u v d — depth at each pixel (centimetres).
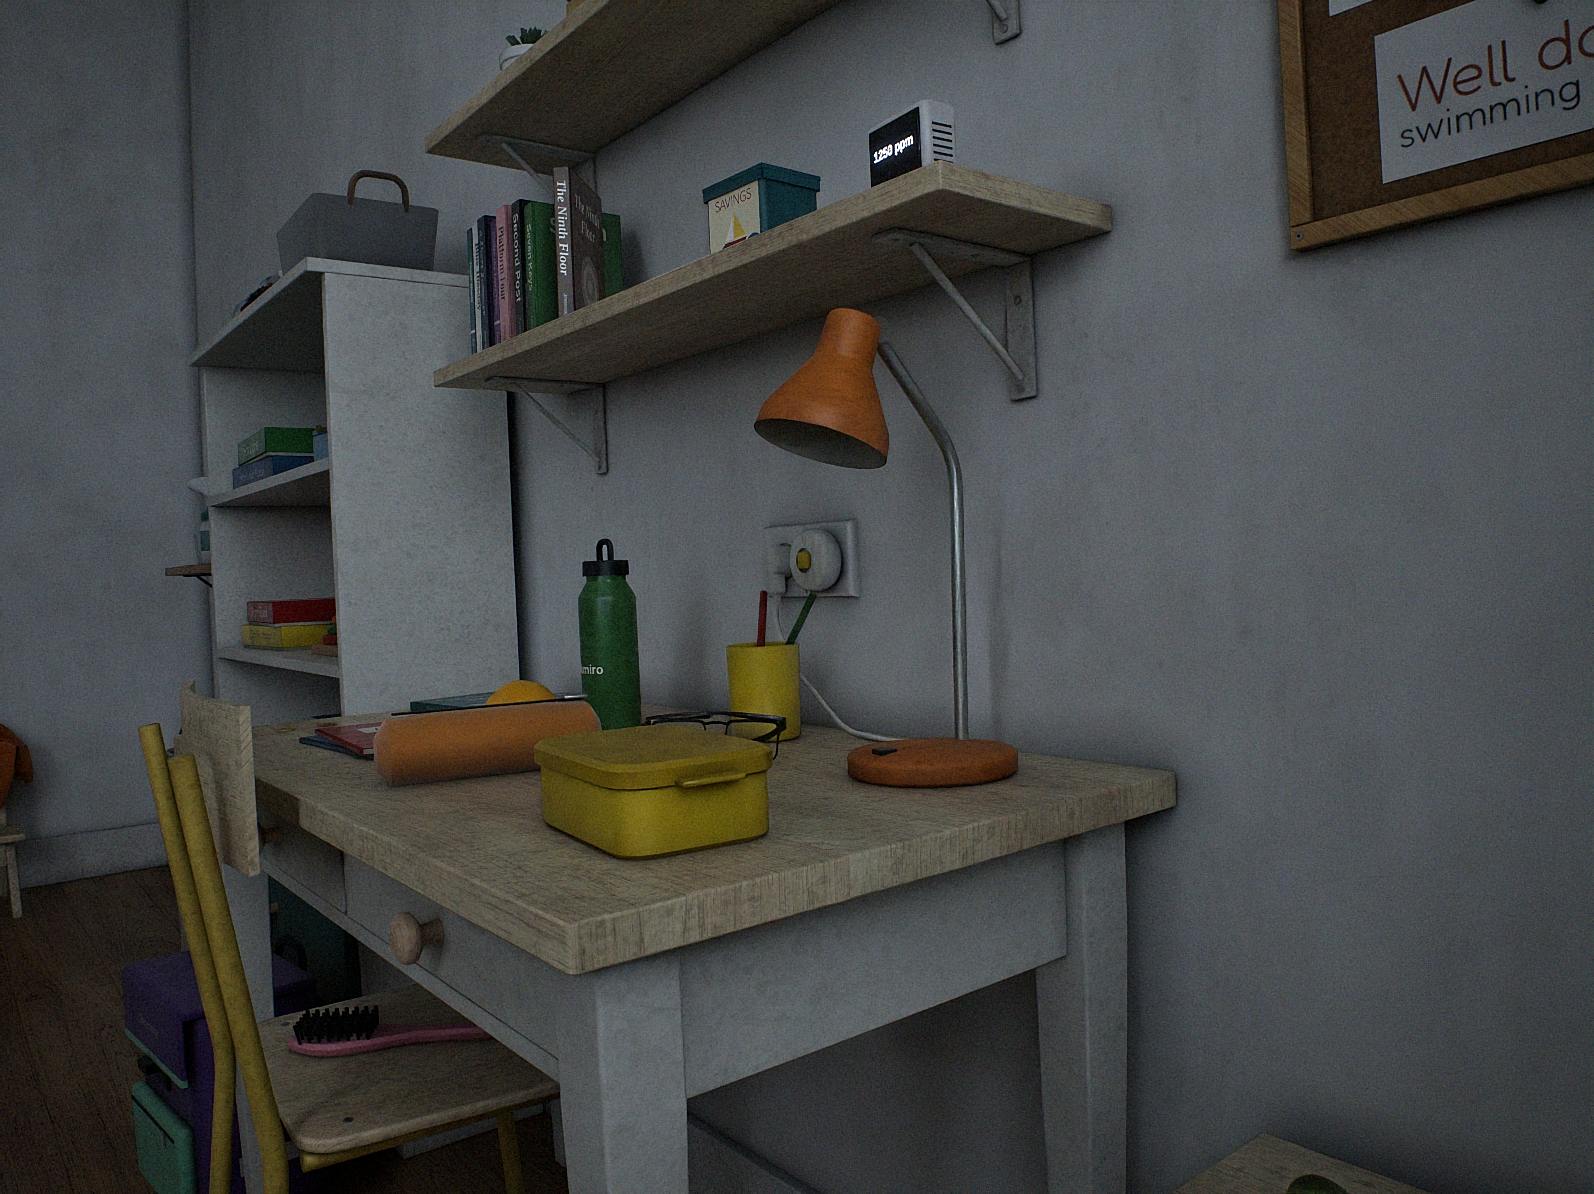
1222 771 88.9
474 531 176.8
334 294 164.0
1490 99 70.6
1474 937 74.7
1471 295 73.1
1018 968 86.5
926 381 112.0
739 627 138.1
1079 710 99.5
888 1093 121.0
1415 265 75.8
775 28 124.5
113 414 349.8
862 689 121.4
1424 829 77.0
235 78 315.7
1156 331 91.8
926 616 113.5
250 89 303.3
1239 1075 88.7
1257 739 86.5
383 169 225.7
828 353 90.0
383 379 168.3
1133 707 95.1
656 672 153.4
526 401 180.0
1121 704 96.0
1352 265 79.1
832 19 120.2
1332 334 80.5
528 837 78.1
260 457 208.0
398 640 169.3
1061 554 100.2
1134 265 93.0
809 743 114.2
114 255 350.0
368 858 82.6
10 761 313.3
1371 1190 75.7
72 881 339.2
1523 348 70.9
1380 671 79.0
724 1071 69.8
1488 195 70.6
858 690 121.9
